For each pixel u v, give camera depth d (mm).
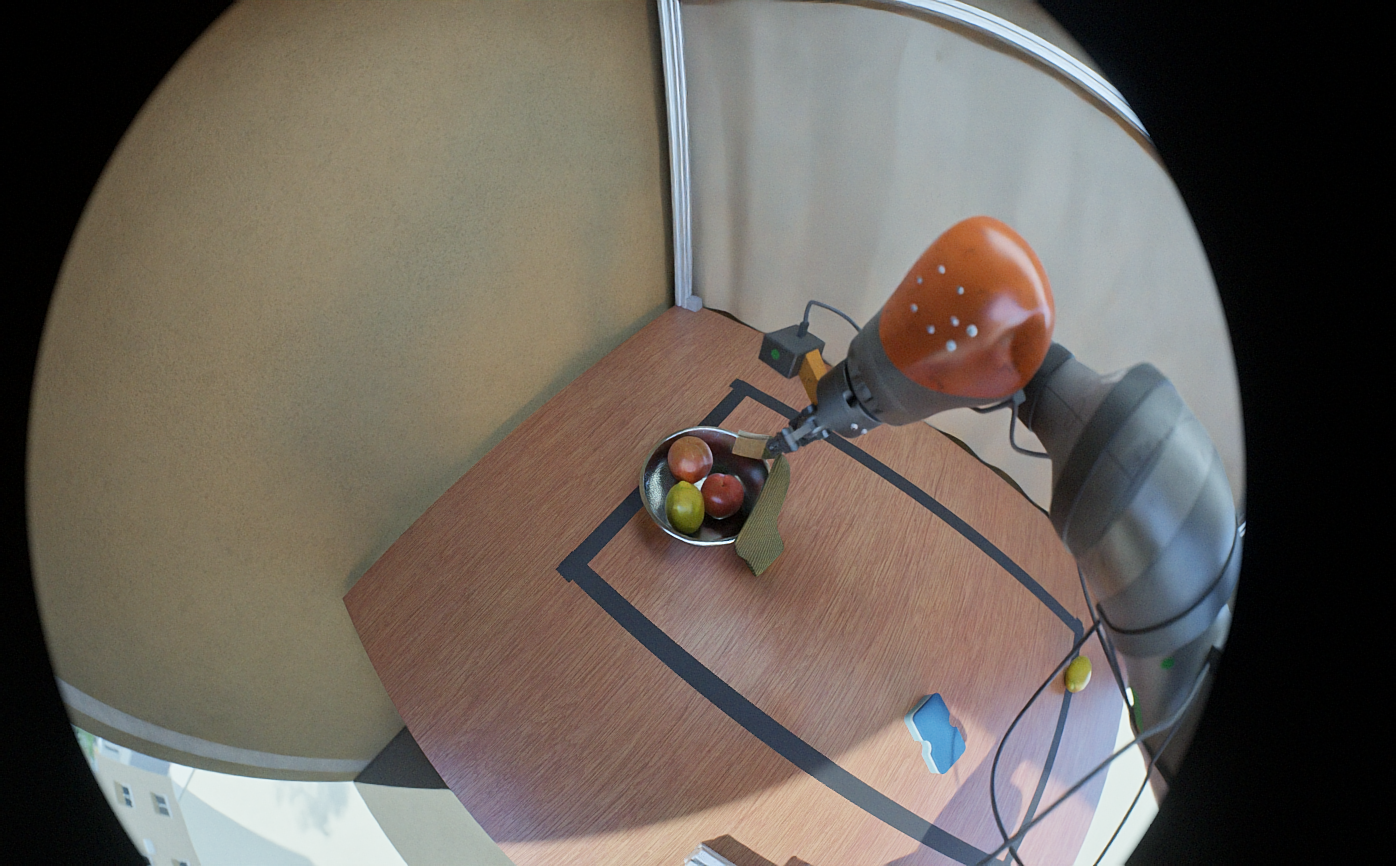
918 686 475
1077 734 273
